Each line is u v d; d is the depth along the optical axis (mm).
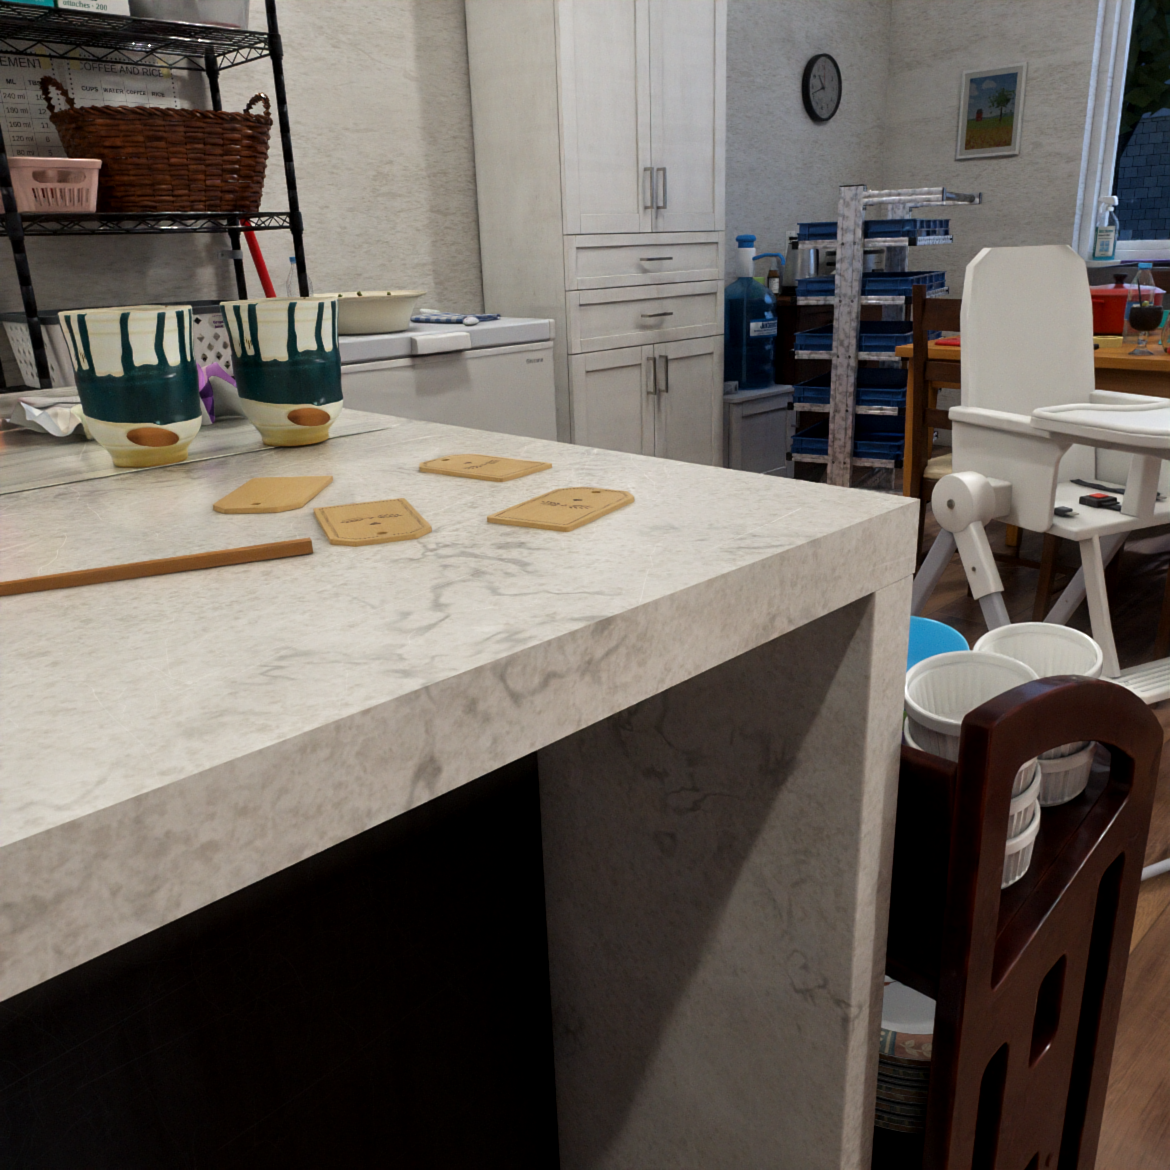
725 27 3543
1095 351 2609
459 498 569
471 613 390
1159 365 2422
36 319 1721
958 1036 630
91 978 553
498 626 375
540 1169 873
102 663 354
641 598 400
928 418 2634
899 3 4935
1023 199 4754
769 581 451
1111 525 1738
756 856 628
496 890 763
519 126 3263
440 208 3411
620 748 694
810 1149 659
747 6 4251
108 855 264
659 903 706
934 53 4876
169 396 659
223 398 850
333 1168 705
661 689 413
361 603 405
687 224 3612
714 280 3778
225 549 486
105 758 286
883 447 3611
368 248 3254
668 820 678
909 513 529
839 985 605
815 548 472
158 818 271
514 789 754
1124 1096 1308
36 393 1091
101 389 644
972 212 4934
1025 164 4710
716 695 618
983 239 4929
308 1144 685
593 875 752
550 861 787
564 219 3226
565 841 767
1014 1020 699
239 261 2208
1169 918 1641
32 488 628
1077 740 671
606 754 707
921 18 4879
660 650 407
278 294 3075
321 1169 698
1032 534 3725
